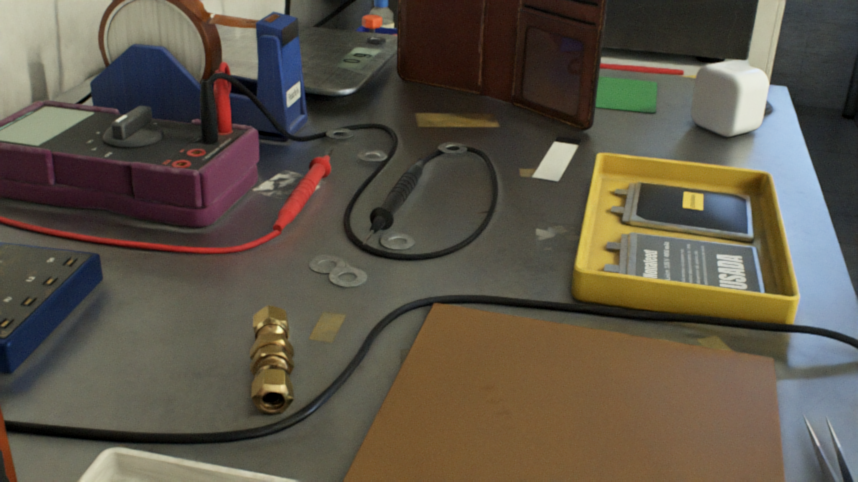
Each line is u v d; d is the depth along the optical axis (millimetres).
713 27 1108
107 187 577
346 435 406
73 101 761
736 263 535
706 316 486
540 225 589
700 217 581
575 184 646
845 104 3310
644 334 483
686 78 865
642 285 495
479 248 560
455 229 581
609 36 1140
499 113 766
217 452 393
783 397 439
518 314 496
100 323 476
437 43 797
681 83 851
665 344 466
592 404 422
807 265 554
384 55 836
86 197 583
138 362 448
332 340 470
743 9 1092
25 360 446
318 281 520
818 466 397
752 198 626
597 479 379
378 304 501
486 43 782
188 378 438
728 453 395
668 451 395
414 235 572
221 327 477
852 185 2797
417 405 418
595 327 488
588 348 461
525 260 549
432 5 785
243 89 600
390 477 376
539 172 661
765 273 536
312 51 841
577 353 457
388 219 570
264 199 610
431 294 512
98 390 428
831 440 412
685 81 857
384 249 555
